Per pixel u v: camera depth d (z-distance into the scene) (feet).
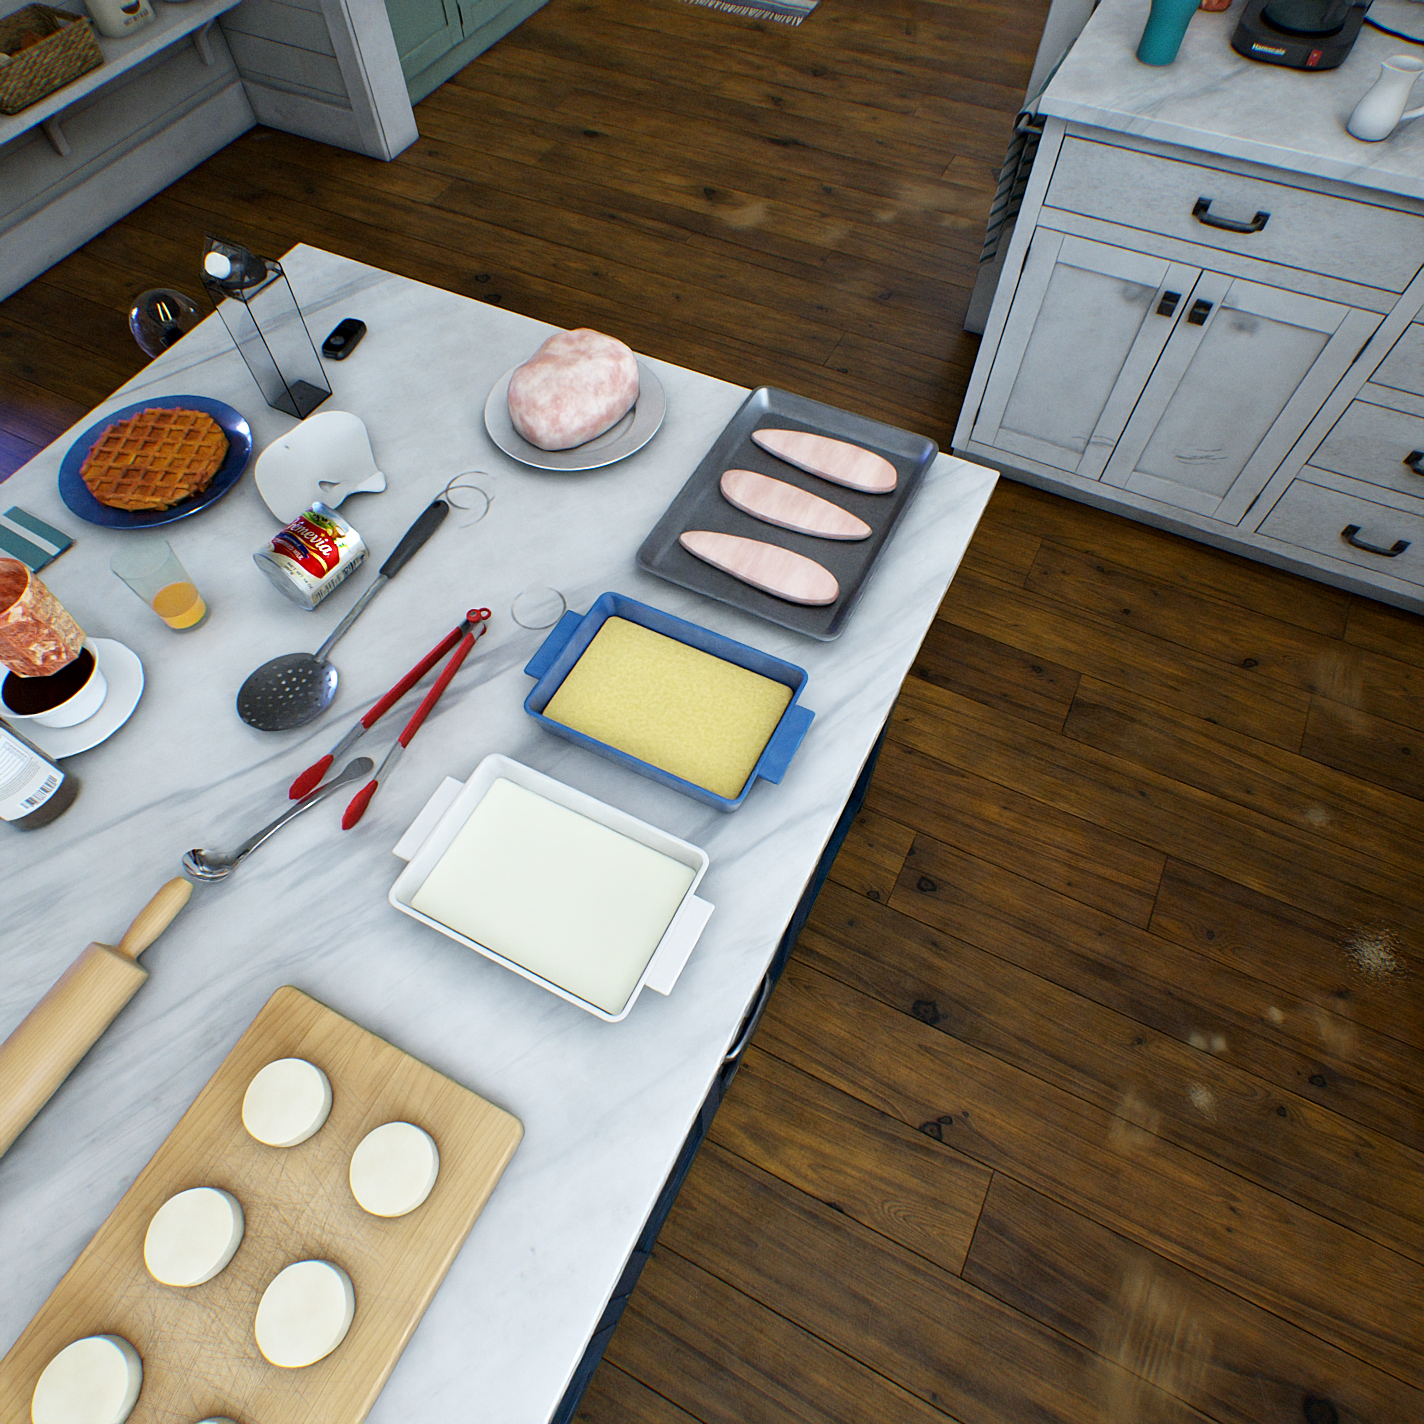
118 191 9.850
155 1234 2.195
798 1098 5.287
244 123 10.840
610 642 3.182
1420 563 6.463
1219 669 6.788
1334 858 6.009
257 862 2.843
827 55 11.714
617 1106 2.467
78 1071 2.526
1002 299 6.373
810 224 9.787
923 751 6.459
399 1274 2.208
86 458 3.706
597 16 12.347
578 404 3.559
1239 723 6.547
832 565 3.426
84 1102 2.484
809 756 3.016
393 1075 2.445
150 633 3.306
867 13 12.300
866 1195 5.024
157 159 10.090
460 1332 2.206
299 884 2.804
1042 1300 4.762
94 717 3.097
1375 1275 4.805
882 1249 4.889
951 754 6.444
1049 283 6.162
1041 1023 5.488
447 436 3.817
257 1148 2.355
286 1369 2.112
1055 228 5.846
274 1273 2.211
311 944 2.706
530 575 3.425
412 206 10.052
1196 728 6.530
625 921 2.679
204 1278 2.168
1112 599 7.136
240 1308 2.175
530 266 9.456
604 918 2.684
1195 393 6.285
